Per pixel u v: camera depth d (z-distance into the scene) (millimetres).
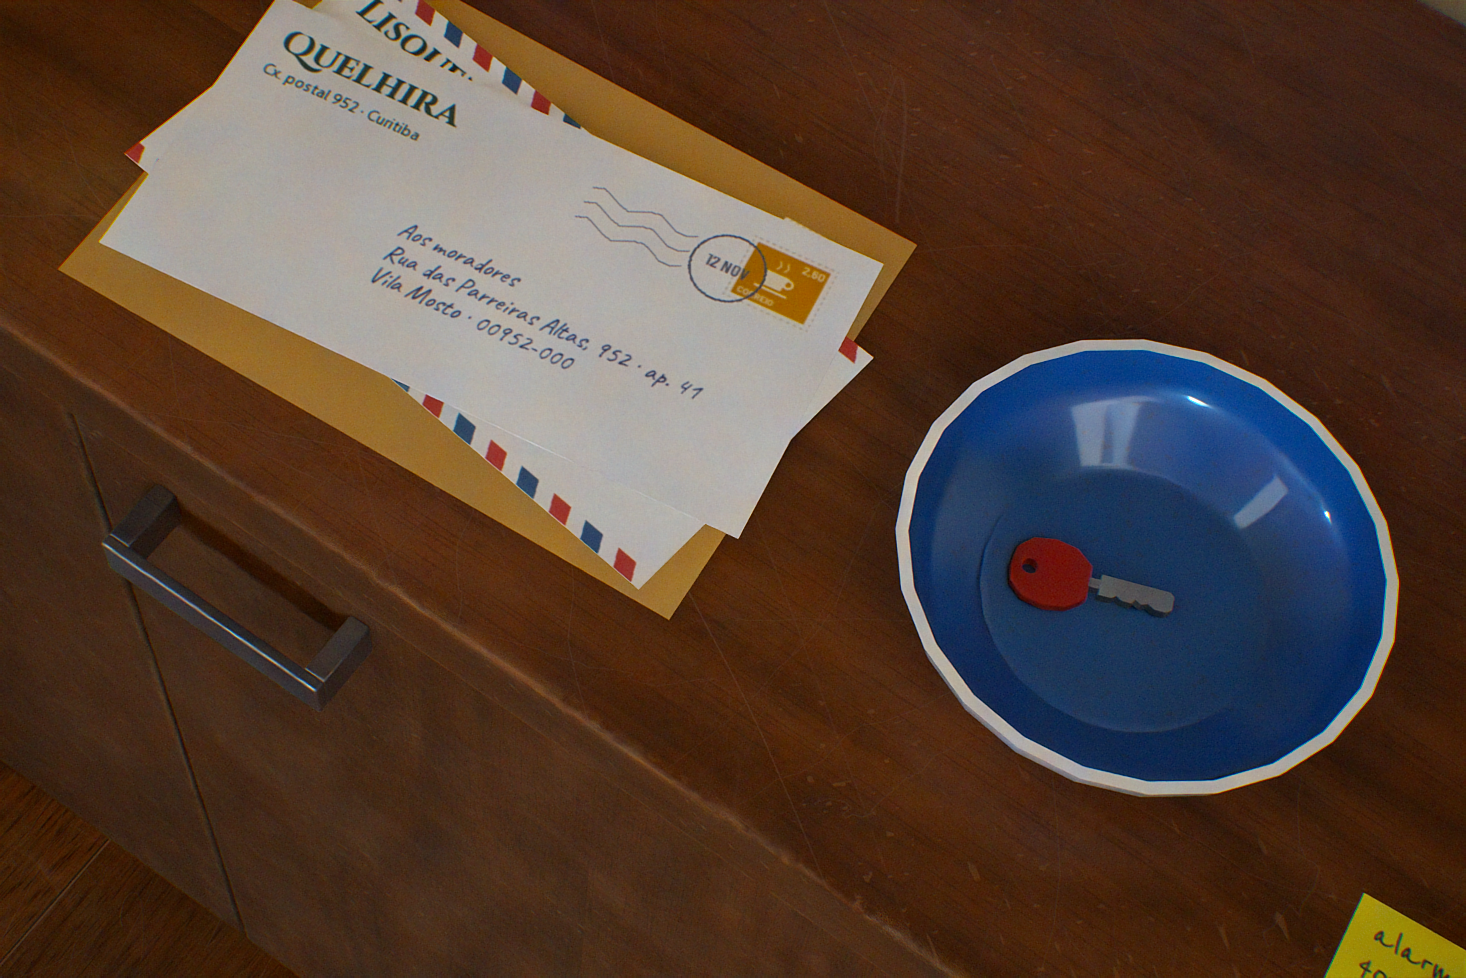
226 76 804
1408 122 833
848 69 828
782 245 788
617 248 783
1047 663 721
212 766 1129
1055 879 696
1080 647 724
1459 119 834
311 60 810
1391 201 817
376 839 1047
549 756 819
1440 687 733
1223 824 707
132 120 797
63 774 1359
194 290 768
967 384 772
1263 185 816
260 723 1018
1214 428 750
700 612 728
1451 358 789
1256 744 701
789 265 785
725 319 773
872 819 701
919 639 729
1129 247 801
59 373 759
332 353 760
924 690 721
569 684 714
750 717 713
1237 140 825
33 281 766
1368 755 721
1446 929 697
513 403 754
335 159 792
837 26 836
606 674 716
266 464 741
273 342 761
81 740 1261
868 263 787
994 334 782
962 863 696
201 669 1009
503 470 744
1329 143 826
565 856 895
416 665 832
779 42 831
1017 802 706
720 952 868
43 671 1191
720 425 755
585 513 739
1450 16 878
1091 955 686
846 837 697
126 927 1505
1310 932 694
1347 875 703
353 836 1068
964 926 687
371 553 730
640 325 770
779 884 711
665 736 708
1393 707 729
